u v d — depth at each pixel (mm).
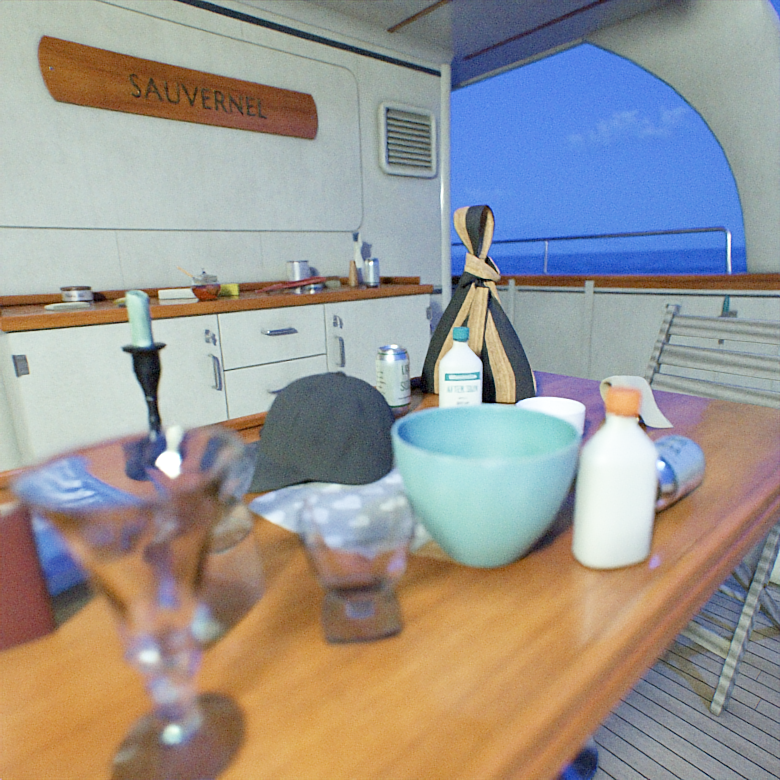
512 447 594
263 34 2367
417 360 2568
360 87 2739
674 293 3181
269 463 703
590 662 357
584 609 445
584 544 501
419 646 409
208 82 2227
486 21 2685
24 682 389
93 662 405
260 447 738
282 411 692
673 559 513
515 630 423
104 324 1652
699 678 1364
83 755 329
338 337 2202
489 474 433
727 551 527
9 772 321
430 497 467
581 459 493
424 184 3137
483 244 1060
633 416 483
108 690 377
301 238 2661
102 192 2054
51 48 1875
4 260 1898
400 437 548
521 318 4057
